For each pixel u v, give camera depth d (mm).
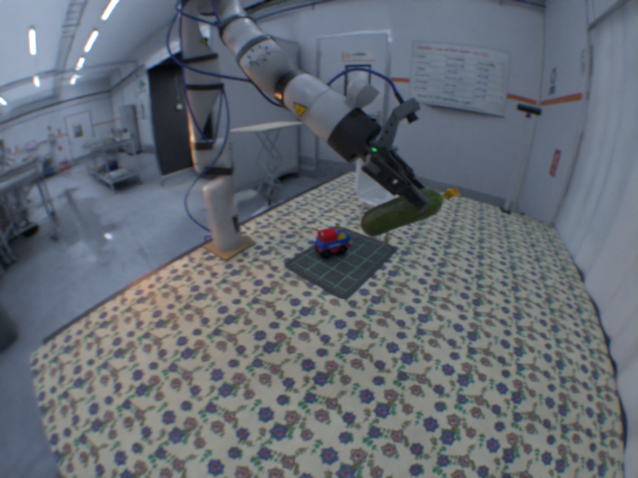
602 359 323
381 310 548
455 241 820
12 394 535
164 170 3616
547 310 501
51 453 424
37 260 1691
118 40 3892
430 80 2330
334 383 392
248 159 2900
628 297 327
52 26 1717
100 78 6782
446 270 675
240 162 2808
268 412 340
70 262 1733
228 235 707
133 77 5671
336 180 1384
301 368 418
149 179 4084
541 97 1707
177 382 365
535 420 271
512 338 444
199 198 3099
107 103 7565
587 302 497
